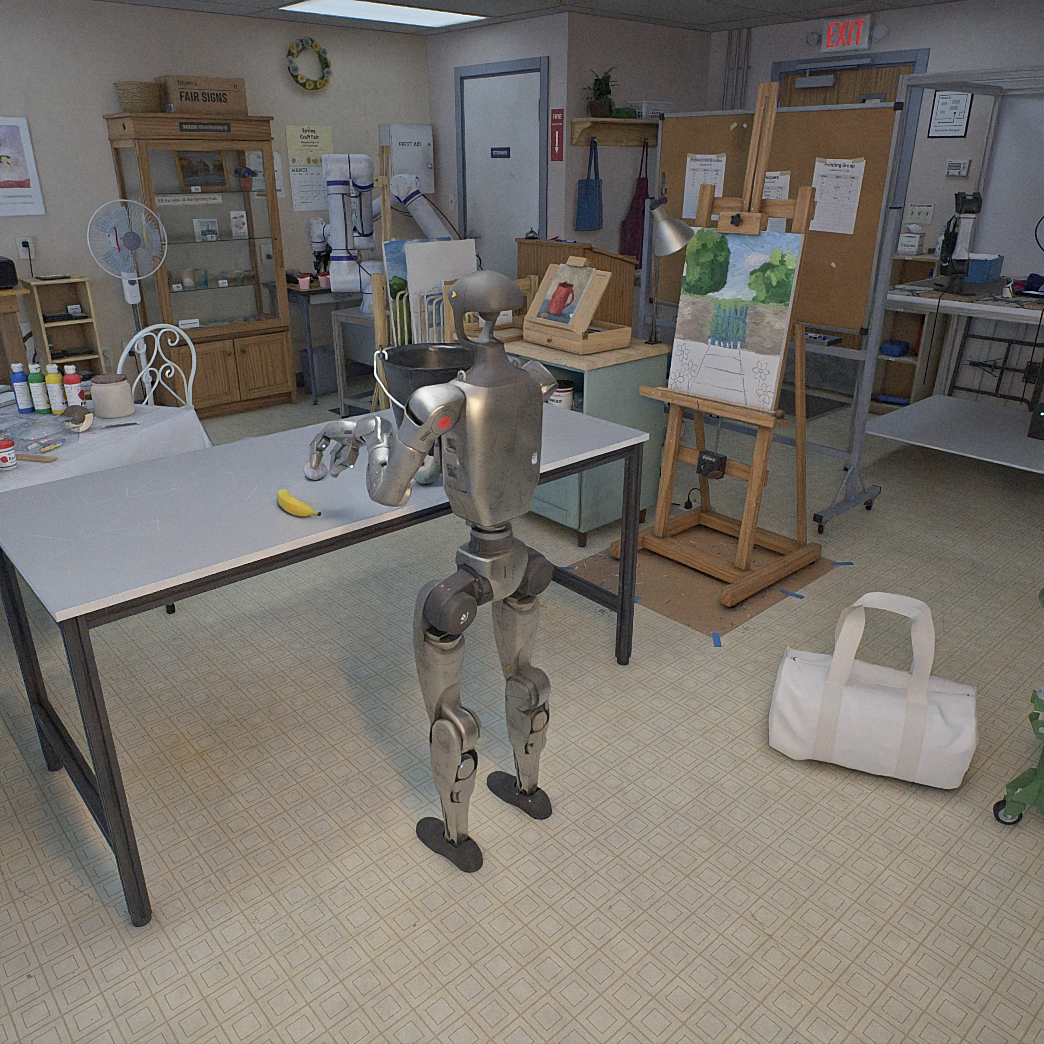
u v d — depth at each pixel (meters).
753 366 3.000
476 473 1.609
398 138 5.922
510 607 1.915
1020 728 2.434
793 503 4.023
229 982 1.689
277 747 2.363
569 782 2.228
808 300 3.679
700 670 2.713
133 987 1.679
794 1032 1.589
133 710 2.524
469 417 1.563
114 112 4.852
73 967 1.721
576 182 5.451
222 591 3.218
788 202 2.864
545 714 2.036
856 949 1.756
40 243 4.794
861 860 1.978
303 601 3.143
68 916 1.837
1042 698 1.932
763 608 3.084
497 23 5.451
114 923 1.820
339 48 5.614
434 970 1.713
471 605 1.726
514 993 1.665
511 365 1.620
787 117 3.539
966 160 4.875
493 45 5.546
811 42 5.335
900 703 2.173
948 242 4.106
